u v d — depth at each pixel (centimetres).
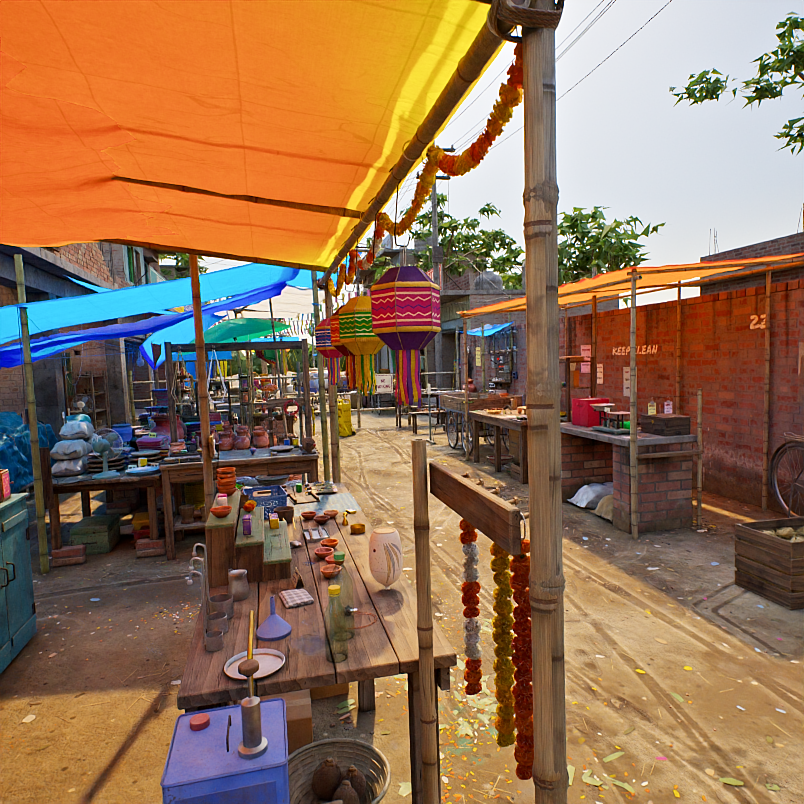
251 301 675.8
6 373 866.7
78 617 389.8
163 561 495.3
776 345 574.2
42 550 475.3
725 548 479.8
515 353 1162.1
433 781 151.5
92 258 1118.6
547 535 96.8
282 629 170.3
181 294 525.1
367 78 130.4
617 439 529.9
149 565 486.7
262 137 164.0
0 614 318.8
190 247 344.8
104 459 501.2
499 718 121.5
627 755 238.1
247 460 504.3
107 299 486.3
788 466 568.4
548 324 94.0
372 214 205.2
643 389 776.4
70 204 237.9
